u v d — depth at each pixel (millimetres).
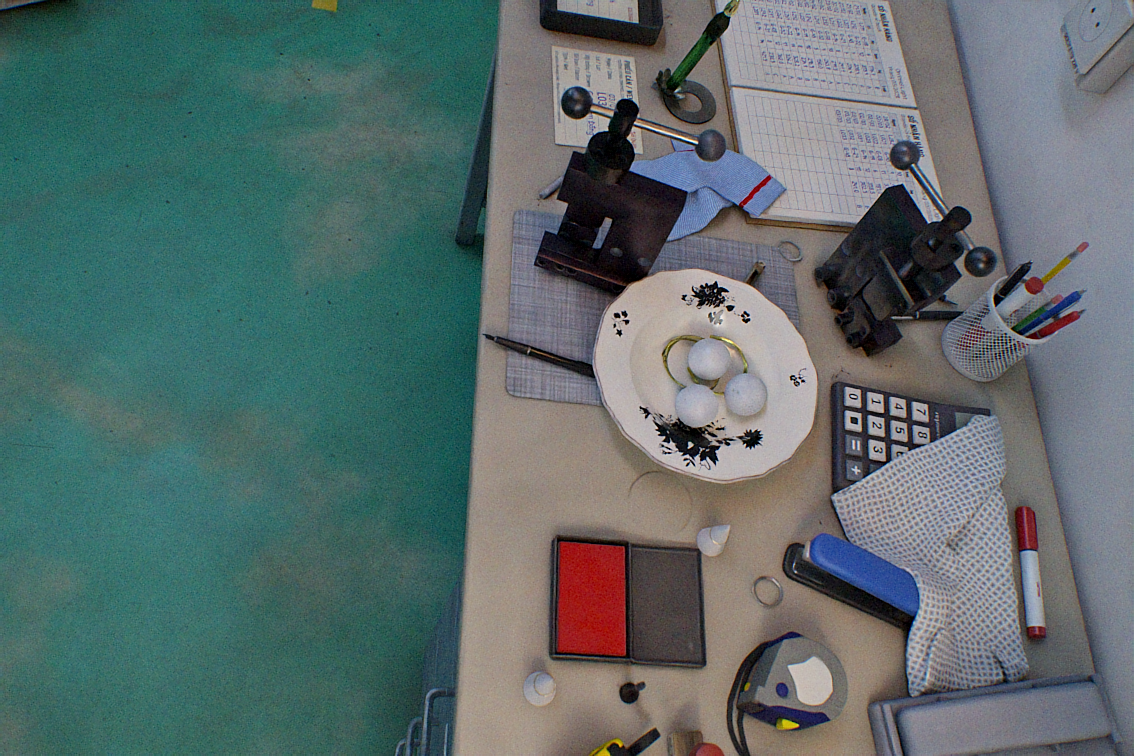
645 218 953
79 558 1527
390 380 1780
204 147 1908
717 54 1267
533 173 1113
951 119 1314
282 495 1643
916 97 1318
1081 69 1078
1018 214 1231
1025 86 1247
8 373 1628
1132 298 1028
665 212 938
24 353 1649
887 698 931
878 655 949
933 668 916
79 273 1734
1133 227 1038
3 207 1757
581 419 988
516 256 1054
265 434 1682
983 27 1354
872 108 1271
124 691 1459
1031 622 989
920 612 925
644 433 950
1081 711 864
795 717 856
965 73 1385
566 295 1047
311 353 1768
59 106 1875
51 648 1462
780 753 885
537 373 997
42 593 1493
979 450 1027
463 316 1873
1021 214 1225
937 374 1117
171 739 1446
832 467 1021
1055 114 1183
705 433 991
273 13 2095
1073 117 1151
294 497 1646
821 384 1074
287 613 1561
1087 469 1063
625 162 909
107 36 1971
